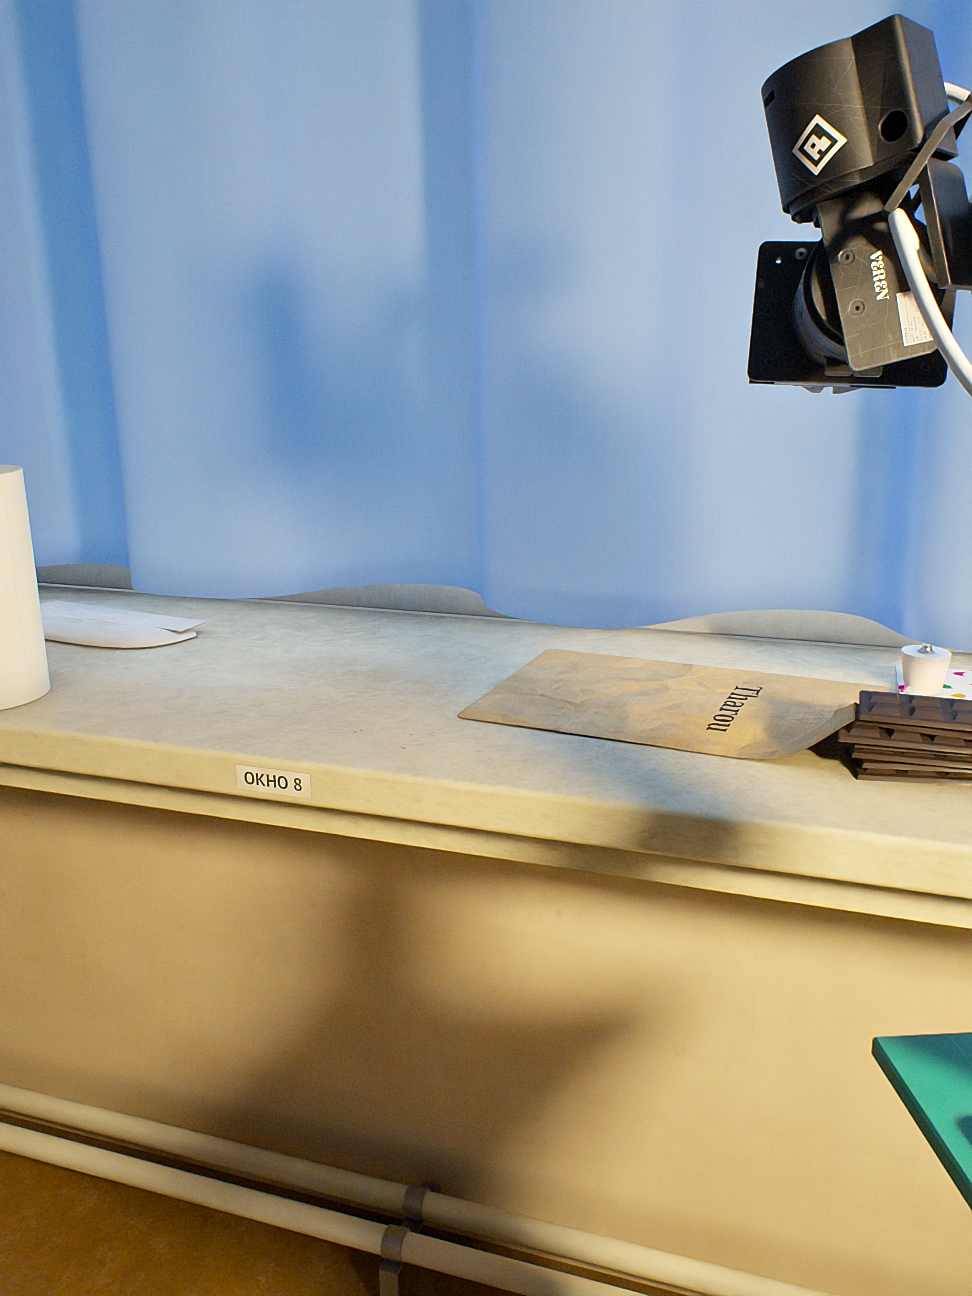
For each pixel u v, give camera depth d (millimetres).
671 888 1162
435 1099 1343
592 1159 1290
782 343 581
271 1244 1376
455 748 913
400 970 1307
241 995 1400
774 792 820
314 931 1334
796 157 479
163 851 1378
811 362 579
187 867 1372
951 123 448
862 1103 1157
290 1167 1371
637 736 929
